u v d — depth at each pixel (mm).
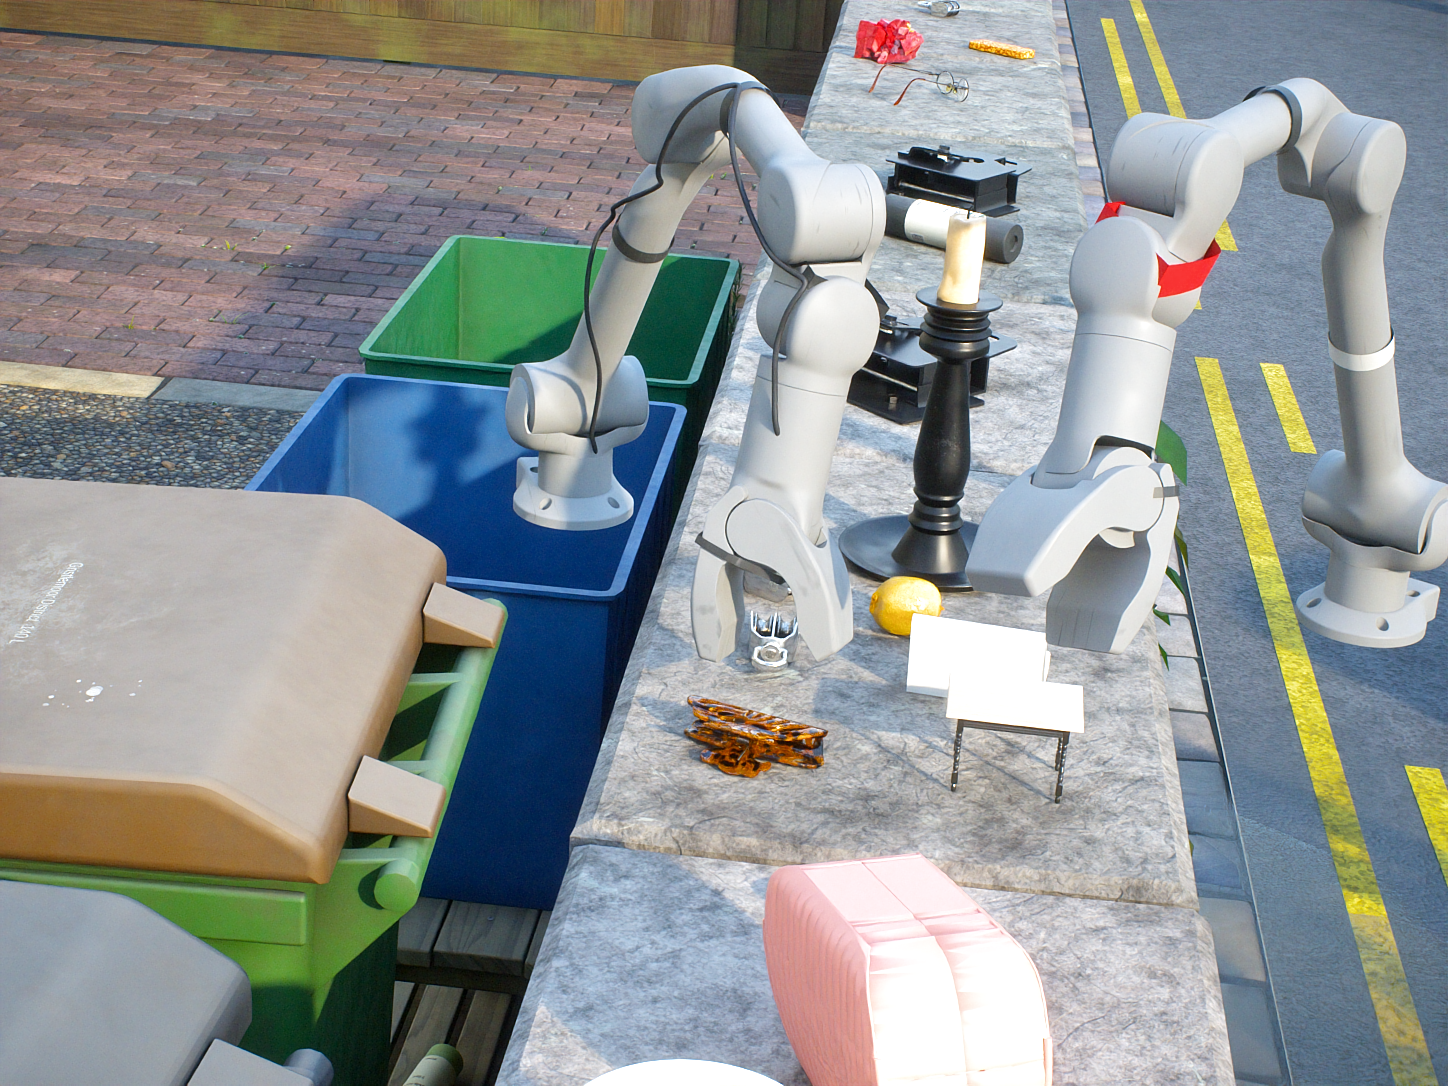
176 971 1280
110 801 1437
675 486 2831
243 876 1455
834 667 1863
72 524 1796
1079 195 3394
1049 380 2576
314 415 2592
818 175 1615
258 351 5542
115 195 6750
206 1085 1222
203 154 7261
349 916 1511
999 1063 1159
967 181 3336
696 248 6627
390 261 6308
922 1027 1153
